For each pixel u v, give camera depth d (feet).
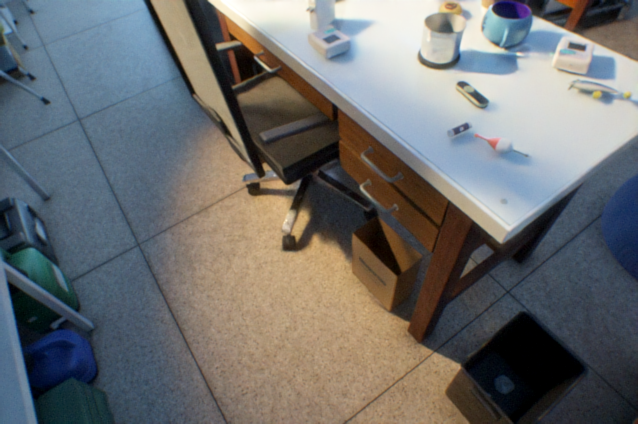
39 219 5.307
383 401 3.820
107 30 8.644
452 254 2.674
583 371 3.015
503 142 2.200
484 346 3.178
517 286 4.429
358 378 3.964
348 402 3.836
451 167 2.258
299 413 3.807
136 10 9.121
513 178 2.180
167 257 4.979
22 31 8.927
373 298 4.467
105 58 7.941
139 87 7.238
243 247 4.992
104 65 7.785
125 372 4.149
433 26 2.836
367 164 3.089
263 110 4.186
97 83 7.421
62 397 3.438
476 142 2.363
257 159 3.329
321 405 3.837
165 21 3.318
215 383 4.026
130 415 3.890
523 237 4.008
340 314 4.381
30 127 6.766
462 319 4.250
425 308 3.509
